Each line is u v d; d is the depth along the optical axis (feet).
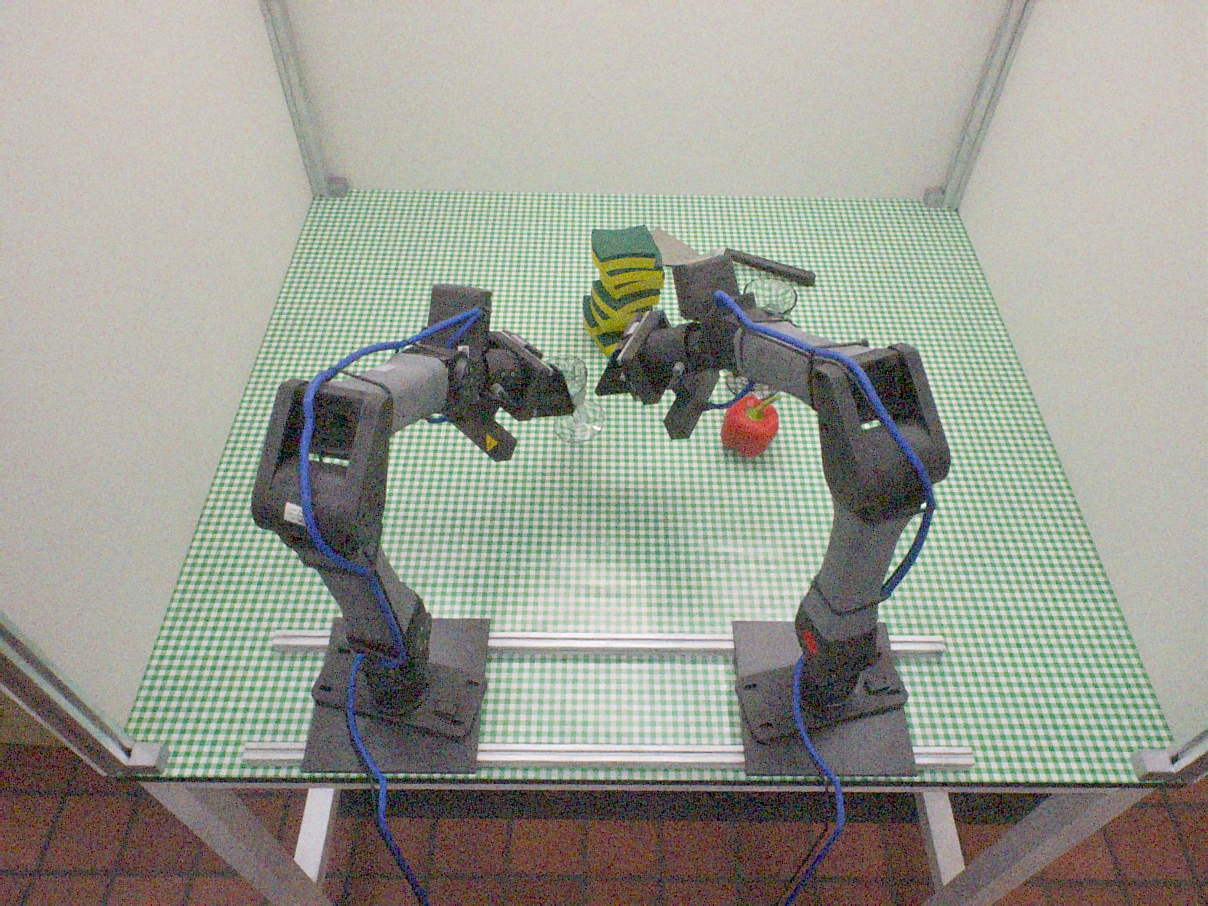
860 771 3.190
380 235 5.204
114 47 3.190
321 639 3.495
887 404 2.514
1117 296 3.780
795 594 3.744
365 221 5.285
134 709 3.366
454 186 5.473
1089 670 3.554
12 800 6.002
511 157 5.320
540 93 5.009
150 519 3.490
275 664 3.494
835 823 6.025
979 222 5.165
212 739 3.300
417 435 4.249
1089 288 3.997
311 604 3.664
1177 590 3.366
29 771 6.126
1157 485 3.495
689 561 3.836
